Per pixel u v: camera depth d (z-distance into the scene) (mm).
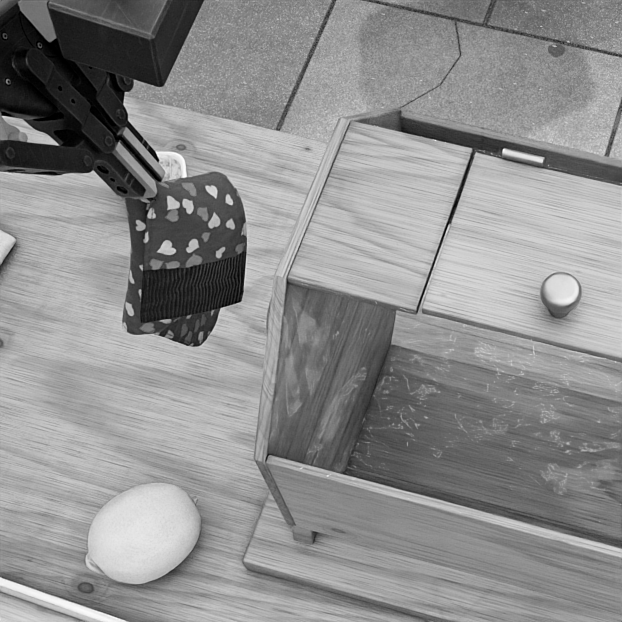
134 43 461
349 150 640
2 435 981
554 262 612
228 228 662
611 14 2142
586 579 687
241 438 980
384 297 604
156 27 458
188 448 976
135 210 626
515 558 688
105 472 968
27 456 974
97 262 1046
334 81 2083
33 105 531
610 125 2045
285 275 610
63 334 1018
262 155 1091
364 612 921
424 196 628
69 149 550
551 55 2106
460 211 625
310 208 626
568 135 2037
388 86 2079
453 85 2079
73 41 470
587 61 2100
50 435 981
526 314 600
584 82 2082
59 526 950
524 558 683
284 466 654
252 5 2151
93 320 1024
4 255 1038
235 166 1087
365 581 910
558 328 597
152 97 2070
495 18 2138
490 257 614
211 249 660
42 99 535
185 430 983
